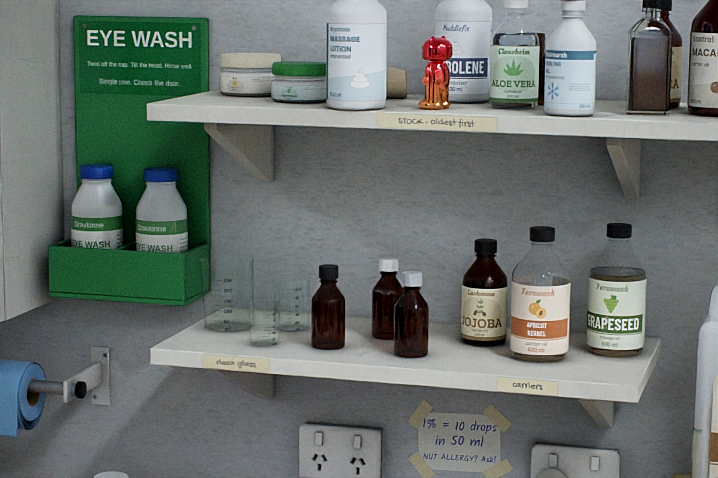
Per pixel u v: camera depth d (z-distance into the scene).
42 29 2.365
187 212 2.364
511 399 2.319
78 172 2.436
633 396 1.984
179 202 2.341
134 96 2.392
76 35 2.402
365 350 2.150
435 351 2.147
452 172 2.291
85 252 2.347
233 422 2.444
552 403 2.304
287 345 2.174
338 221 2.348
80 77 2.410
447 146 2.287
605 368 2.064
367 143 2.318
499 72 2.050
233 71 2.212
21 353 2.524
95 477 2.355
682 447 2.263
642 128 1.930
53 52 2.402
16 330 2.520
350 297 2.362
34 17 2.339
